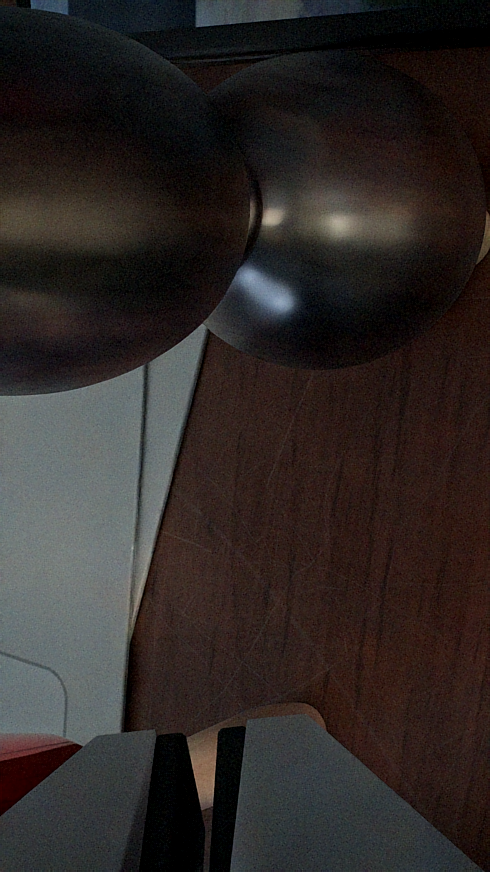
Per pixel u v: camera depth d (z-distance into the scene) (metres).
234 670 0.282
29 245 0.140
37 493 0.301
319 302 0.203
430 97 0.215
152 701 0.295
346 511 0.263
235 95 0.204
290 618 0.273
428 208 0.205
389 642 0.262
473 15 0.221
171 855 0.082
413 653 0.259
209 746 0.243
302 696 0.274
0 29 0.146
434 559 0.254
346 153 0.198
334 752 0.085
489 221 0.234
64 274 0.145
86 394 0.290
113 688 0.296
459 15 0.222
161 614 0.291
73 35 0.153
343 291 0.203
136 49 0.161
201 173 0.160
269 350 0.215
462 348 0.246
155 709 0.295
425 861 0.073
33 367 0.154
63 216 0.143
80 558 0.297
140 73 0.156
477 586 0.250
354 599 0.265
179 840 0.084
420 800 0.262
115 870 0.076
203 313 0.172
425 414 0.252
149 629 0.293
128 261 0.151
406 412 0.254
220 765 0.088
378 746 0.266
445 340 0.248
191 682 0.289
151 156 0.152
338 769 0.083
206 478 0.280
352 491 0.262
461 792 0.257
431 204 0.205
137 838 0.082
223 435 0.276
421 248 0.206
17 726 0.314
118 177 0.148
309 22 0.237
